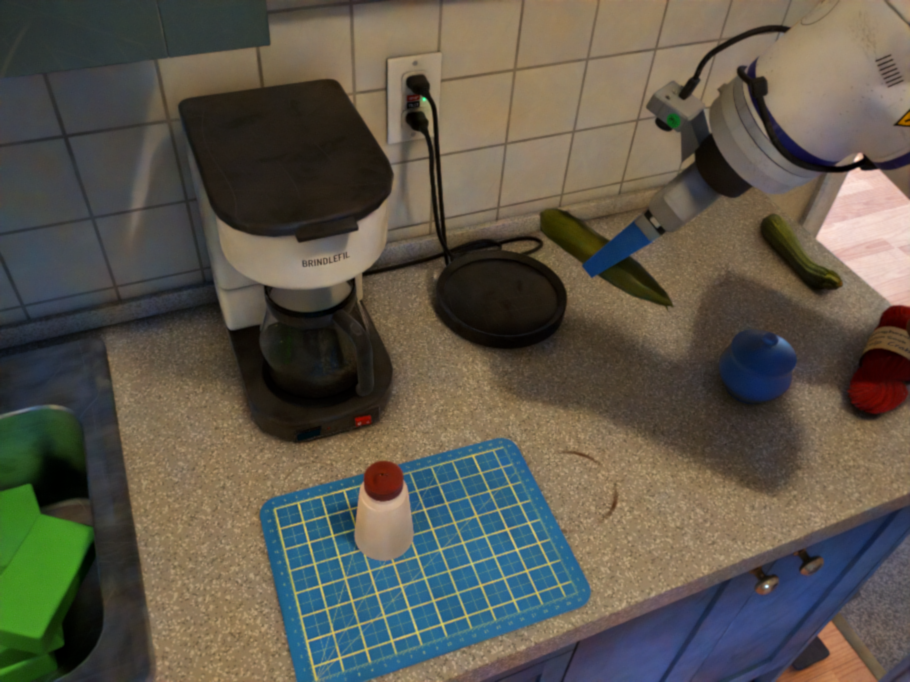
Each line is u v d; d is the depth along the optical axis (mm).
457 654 739
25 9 474
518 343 1019
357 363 826
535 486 873
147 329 1014
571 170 1164
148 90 839
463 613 764
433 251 1152
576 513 856
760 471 910
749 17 1097
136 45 513
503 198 1149
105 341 995
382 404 922
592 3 981
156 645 729
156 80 835
